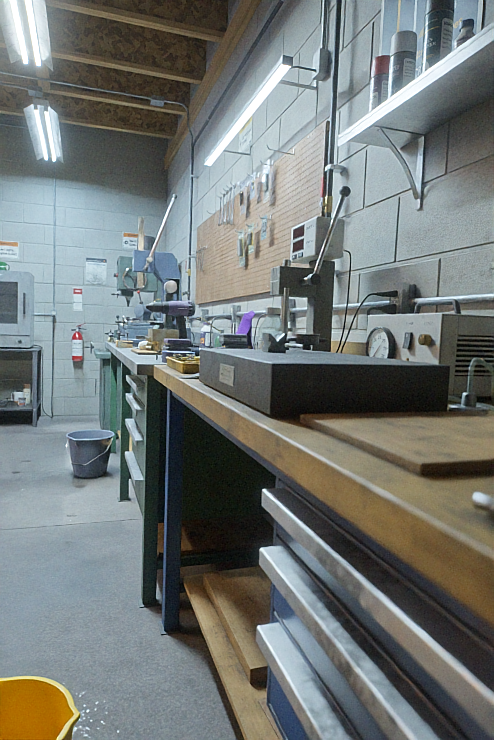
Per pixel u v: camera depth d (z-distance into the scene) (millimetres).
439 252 1332
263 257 2549
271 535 2046
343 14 1834
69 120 4718
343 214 1822
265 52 2619
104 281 5522
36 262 5303
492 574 291
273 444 624
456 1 1271
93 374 5583
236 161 3103
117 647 1578
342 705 552
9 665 1477
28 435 4501
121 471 2881
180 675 1461
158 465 1789
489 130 1170
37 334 5370
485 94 1145
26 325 4828
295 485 672
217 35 3275
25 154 5180
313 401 732
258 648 1252
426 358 992
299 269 1595
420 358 1010
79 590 1908
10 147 5132
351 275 1765
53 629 1659
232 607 1433
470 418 706
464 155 1246
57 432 4669
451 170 1290
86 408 5593
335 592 569
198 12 3251
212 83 3610
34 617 1722
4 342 4792
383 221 1580
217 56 3406
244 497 1959
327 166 1817
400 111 1247
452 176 1290
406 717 404
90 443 3240
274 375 710
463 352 974
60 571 2049
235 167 3116
